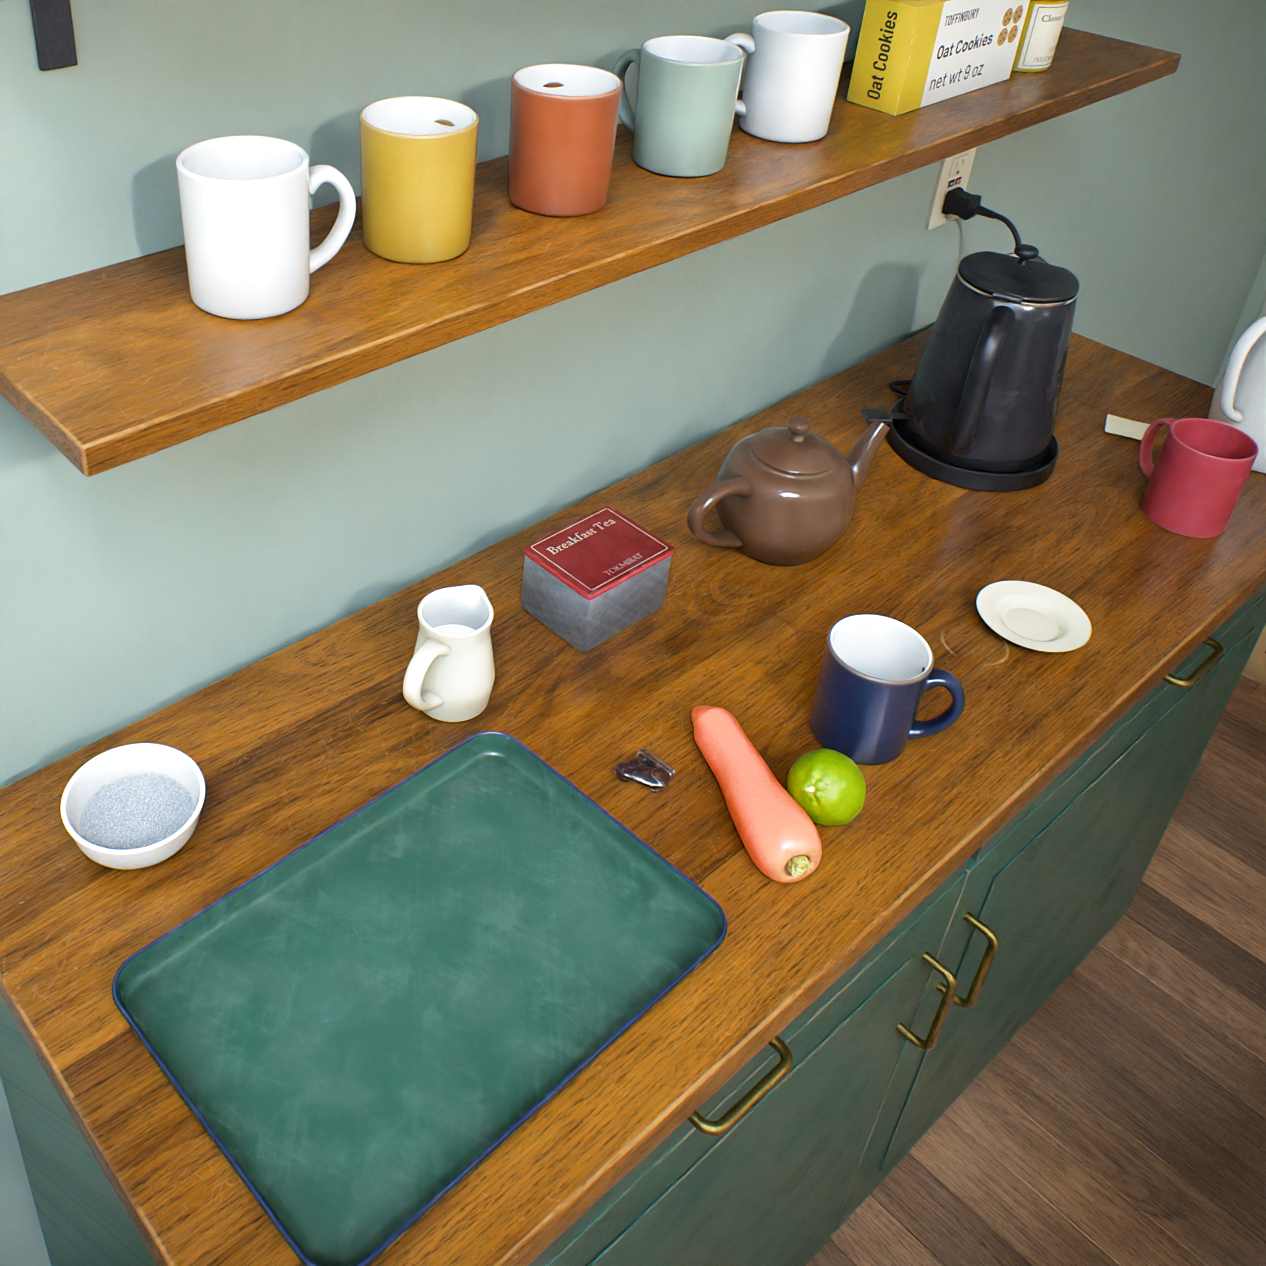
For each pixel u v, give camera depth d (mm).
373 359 804
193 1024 836
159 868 941
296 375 769
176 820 952
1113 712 1116
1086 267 2022
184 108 871
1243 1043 1817
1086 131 1806
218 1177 757
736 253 1375
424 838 968
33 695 1010
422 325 821
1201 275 2400
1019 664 1152
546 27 1054
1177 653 1182
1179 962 1926
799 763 974
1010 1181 1647
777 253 1427
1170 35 1848
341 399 1088
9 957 876
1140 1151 1684
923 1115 1531
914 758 1052
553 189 956
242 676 1113
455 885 933
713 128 1026
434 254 889
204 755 1035
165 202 894
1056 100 1257
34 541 947
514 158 967
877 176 1101
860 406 1527
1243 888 2043
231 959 877
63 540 964
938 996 1309
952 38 1203
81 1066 812
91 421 713
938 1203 1621
